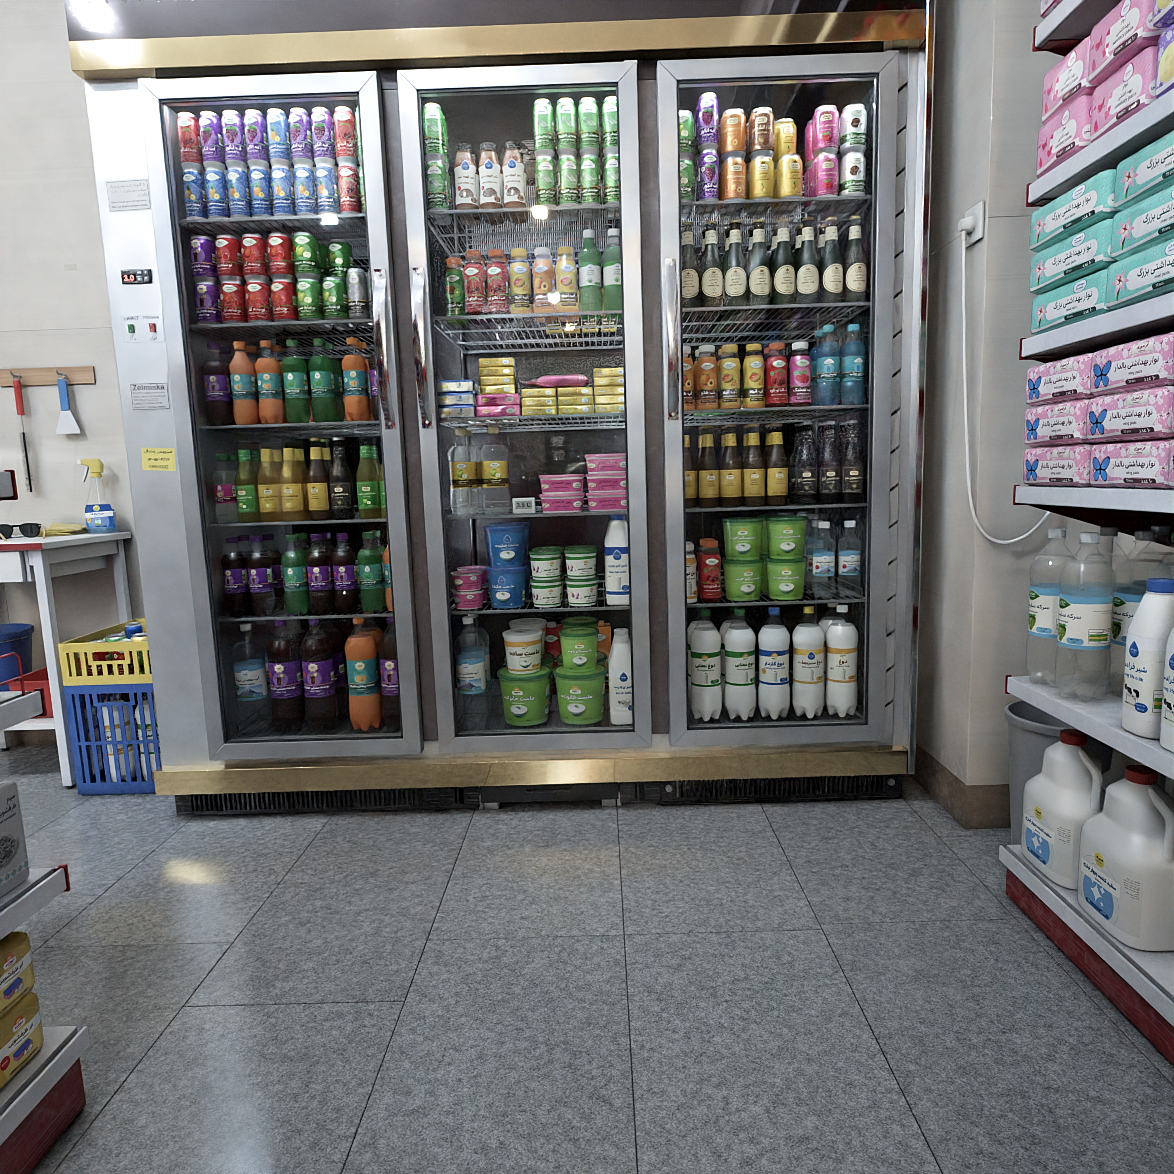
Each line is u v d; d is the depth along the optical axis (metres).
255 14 1.900
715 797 2.241
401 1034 1.349
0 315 2.739
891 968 1.484
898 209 1.996
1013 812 1.873
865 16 1.890
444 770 2.165
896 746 2.180
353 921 1.701
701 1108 1.171
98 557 2.747
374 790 2.421
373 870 1.922
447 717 2.137
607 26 1.896
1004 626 1.962
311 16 1.900
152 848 2.078
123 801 2.398
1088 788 1.515
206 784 2.174
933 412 2.151
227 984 1.499
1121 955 1.311
